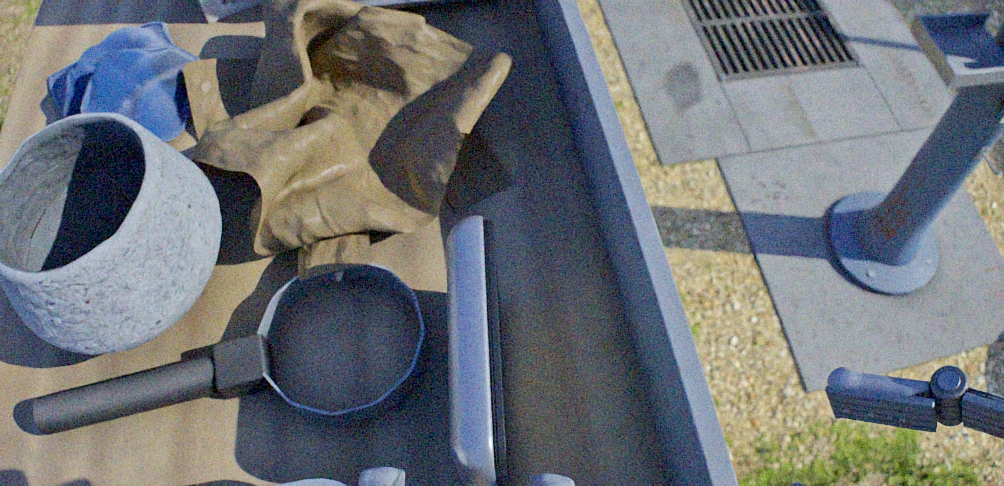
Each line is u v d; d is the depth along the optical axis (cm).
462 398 32.8
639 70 173.6
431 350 45.4
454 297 35.7
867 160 159.1
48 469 41.0
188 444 42.2
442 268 48.4
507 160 53.0
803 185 155.5
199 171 44.1
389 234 49.8
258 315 46.7
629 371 44.5
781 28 184.8
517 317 46.5
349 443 42.3
